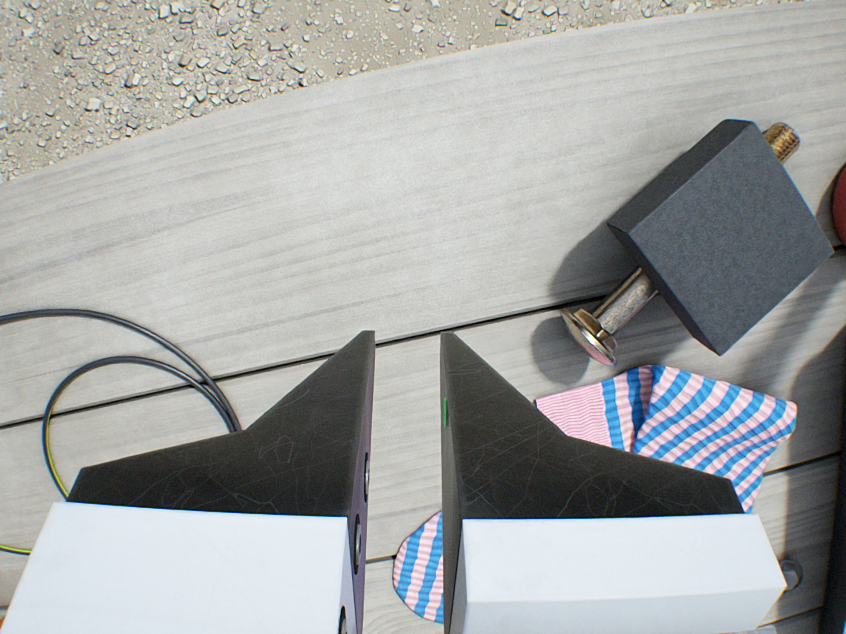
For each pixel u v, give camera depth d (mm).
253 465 88
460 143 338
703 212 297
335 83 327
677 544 75
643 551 75
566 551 75
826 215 353
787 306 373
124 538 74
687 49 321
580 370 385
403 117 332
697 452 396
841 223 342
